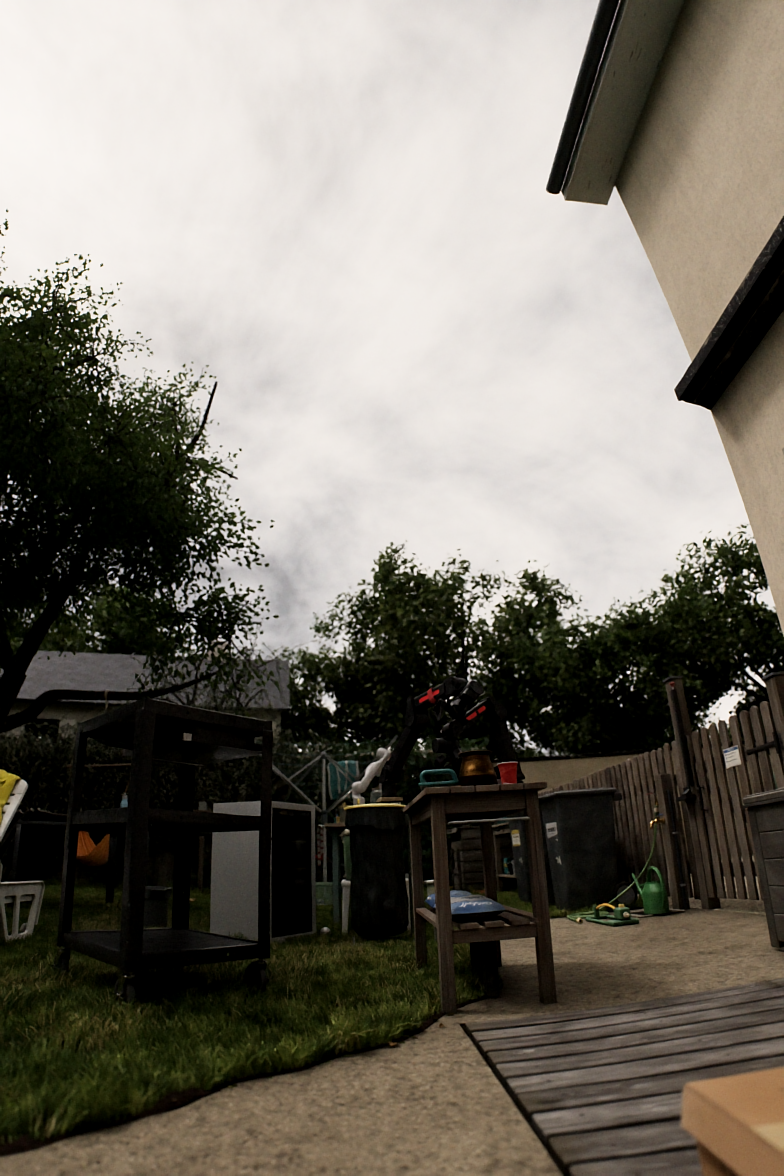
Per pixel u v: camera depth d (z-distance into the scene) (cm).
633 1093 101.5
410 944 308.0
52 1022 144.6
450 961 180.5
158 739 270.1
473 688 222.6
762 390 311.1
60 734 940.3
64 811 873.1
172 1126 95.8
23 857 486.4
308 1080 119.5
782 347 291.5
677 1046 123.4
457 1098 107.6
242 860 348.9
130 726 248.4
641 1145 82.9
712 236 344.2
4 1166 82.7
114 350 730.7
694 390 354.7
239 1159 85.1
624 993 178.8
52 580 838.8
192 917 435.9
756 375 315.4
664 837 395.3
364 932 332.5
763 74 283.0
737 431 336.9
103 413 729.0
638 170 429.7
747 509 330.7
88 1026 140.0
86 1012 156.1
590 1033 140.2
